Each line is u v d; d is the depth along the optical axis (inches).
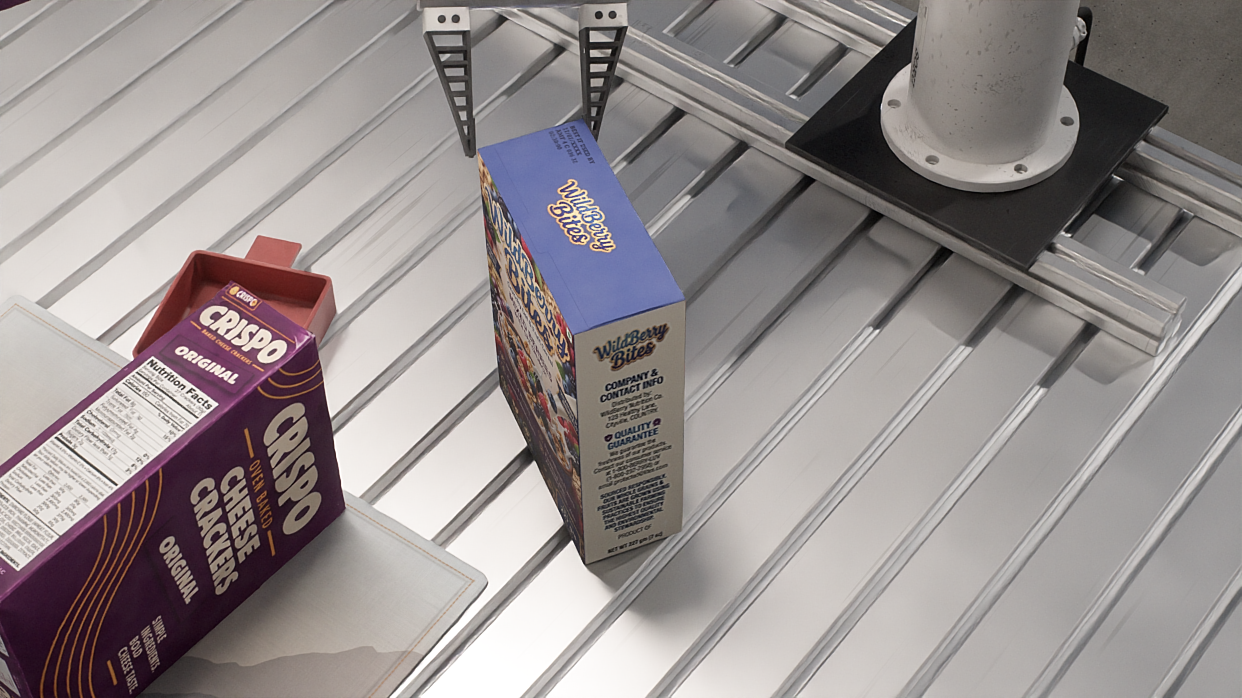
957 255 50.42
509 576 44.49
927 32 48.16
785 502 45.65
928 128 49.93
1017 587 44.09
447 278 50.21
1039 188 49.88
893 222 51.19
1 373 48.33
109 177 53.06
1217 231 50.80
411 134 53.53
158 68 55.76
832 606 43.85
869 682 42.63
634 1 56.84
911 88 50.20
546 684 43.27
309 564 44.66
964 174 49.68
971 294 49.58
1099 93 52.03
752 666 42.92
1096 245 50.56
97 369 48.36
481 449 46.76
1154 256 50.93
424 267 50.46
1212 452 46.95
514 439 46.93
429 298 49.79
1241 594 44.44
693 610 43.85
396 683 42.68
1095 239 50.70
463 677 42.87
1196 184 50.41
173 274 50.44
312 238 51.16
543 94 54.44
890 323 49.02
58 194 52.31
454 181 52.38
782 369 48.15
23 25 56.72
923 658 42.98
